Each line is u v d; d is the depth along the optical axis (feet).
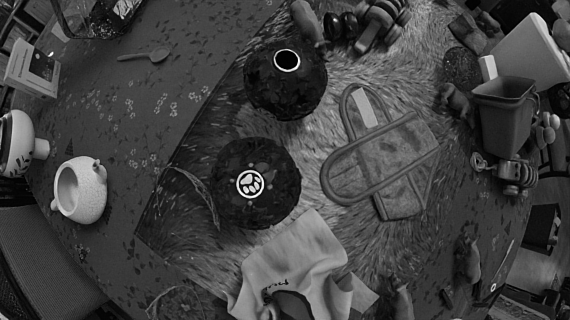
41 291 0.731
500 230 1.078
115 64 1.211
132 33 1.238
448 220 1.098
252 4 1.248
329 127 1.154
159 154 1.142
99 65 1.214
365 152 1.100
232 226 1.100
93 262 1.058
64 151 1.144
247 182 0.754
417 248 1.080
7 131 0.629
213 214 1.032
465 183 1.123
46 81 1.047
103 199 1.006
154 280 1.061
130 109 1.172
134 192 1.118
